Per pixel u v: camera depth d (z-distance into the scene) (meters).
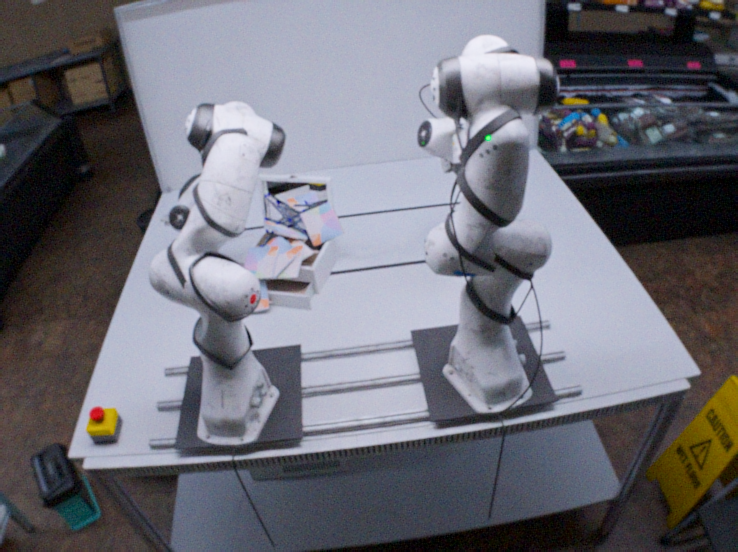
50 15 5.600
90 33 5.476
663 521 1.802
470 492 1.767
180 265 1.023
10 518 1.940
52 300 3.156
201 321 1.114
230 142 1.018
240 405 1.145
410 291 1.563
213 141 1.038
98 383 1.348
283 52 1.896
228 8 1.769
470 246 1.009
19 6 5.440
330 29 1.864
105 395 1.314
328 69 1.957
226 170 1.009
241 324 1.106
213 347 1.095
